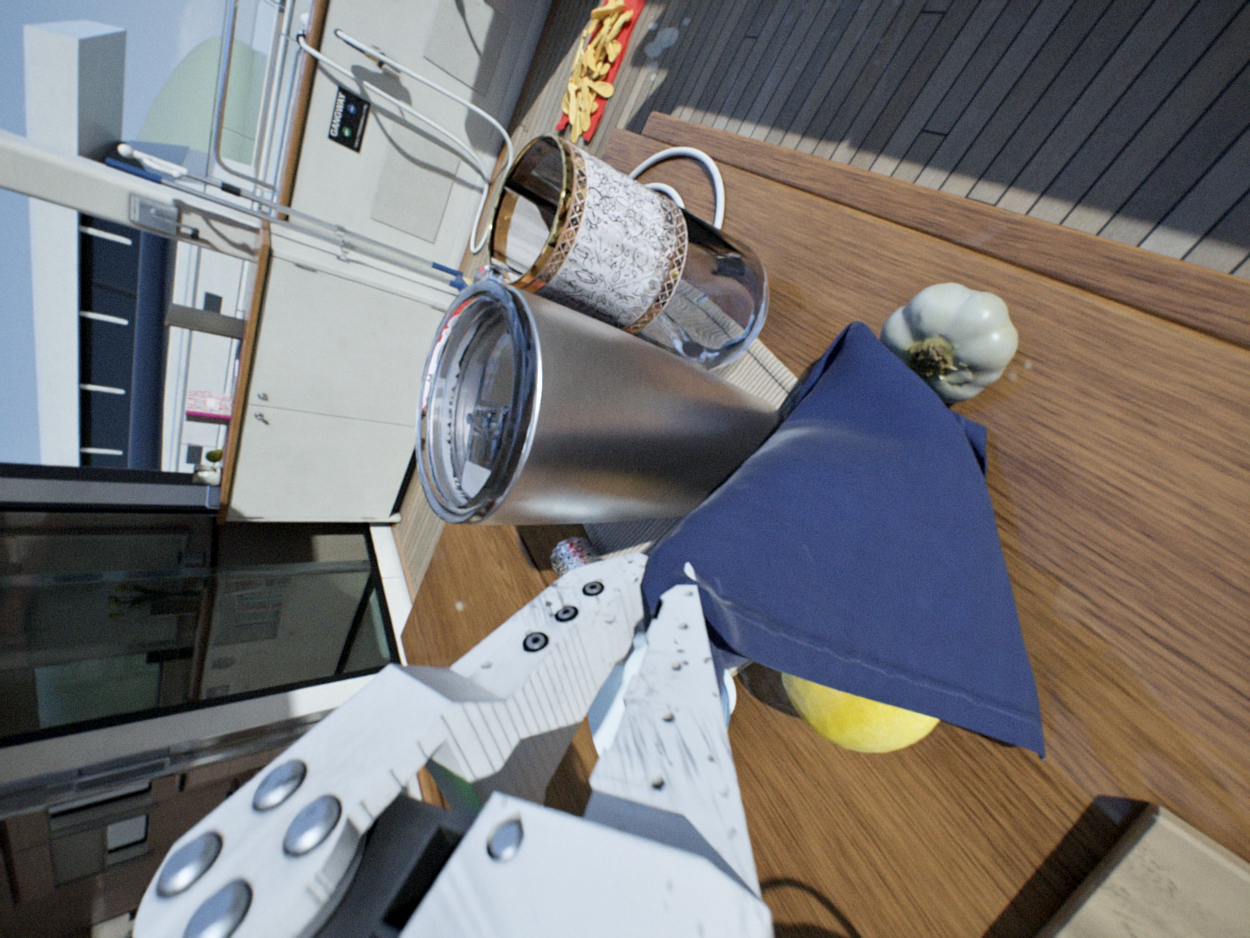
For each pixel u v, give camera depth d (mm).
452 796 82
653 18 1502
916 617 144
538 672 83
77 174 1665
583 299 200
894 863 207
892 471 154
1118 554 165
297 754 64
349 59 1817
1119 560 165
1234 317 168
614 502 175
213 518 2641
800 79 1088
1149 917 145
